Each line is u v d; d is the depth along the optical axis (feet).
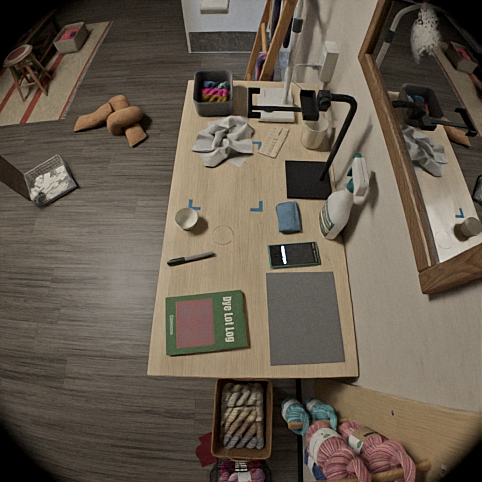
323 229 2.603
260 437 4.006
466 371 1.090
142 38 8.549
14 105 7.279
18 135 6.794
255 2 6.734
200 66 7.911
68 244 5.583
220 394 4.462
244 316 2.380
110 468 4.031
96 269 5.391
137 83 7.577
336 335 2.328
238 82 3.551
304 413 2.210
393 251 1.799
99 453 4.117
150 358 2.224
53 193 5.914
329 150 3.127
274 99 3.325
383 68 1.769
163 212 5.929
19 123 6.961
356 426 1.755
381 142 1.957
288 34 3.737
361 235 2.311
